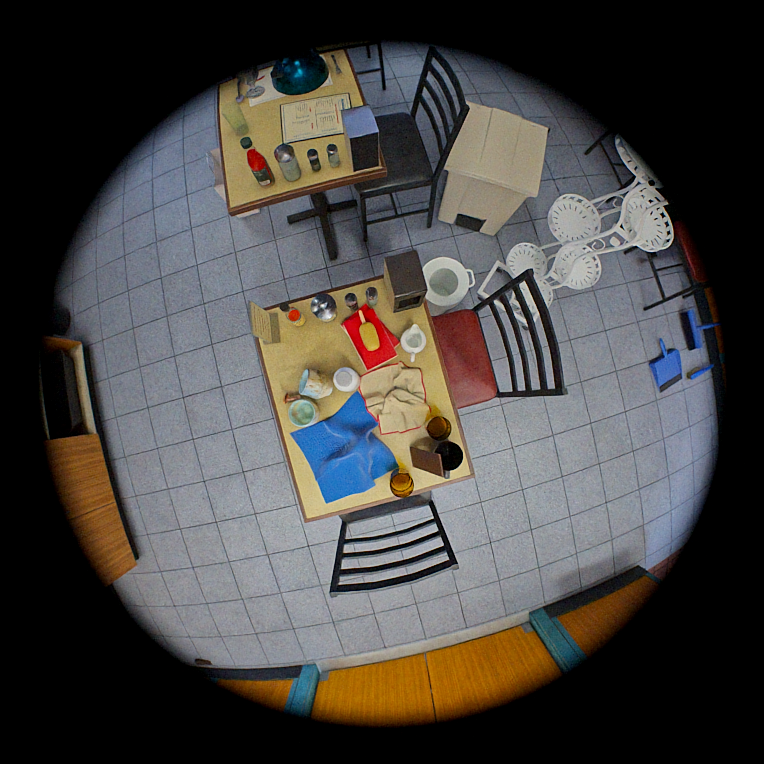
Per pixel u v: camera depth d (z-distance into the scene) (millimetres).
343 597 1725
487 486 1743
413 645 1714
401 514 1739
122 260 1784
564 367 1761
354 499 999
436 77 1053
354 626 1720
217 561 1732
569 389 1757
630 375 1759
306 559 1732
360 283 1018
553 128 1806
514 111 1809
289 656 1713
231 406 1757
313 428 1004
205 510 1740
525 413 1754
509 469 1745
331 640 1717
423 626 1719
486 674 1411
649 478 1741
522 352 1100
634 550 1728
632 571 1690
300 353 1012
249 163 903
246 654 1713
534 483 1742
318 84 1024
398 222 1785
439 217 1756
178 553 1733
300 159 1031
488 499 1741
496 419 1753
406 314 1015
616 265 1778
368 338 945
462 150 1279
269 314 1009
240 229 1786
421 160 1315
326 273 1777
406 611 1722
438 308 1513
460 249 1780
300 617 1722
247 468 1747
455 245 1781
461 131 1282
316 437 1003
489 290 1773
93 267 1784
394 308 949
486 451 1748
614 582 1672
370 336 945
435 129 1219
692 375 1699
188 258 1782
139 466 1748
